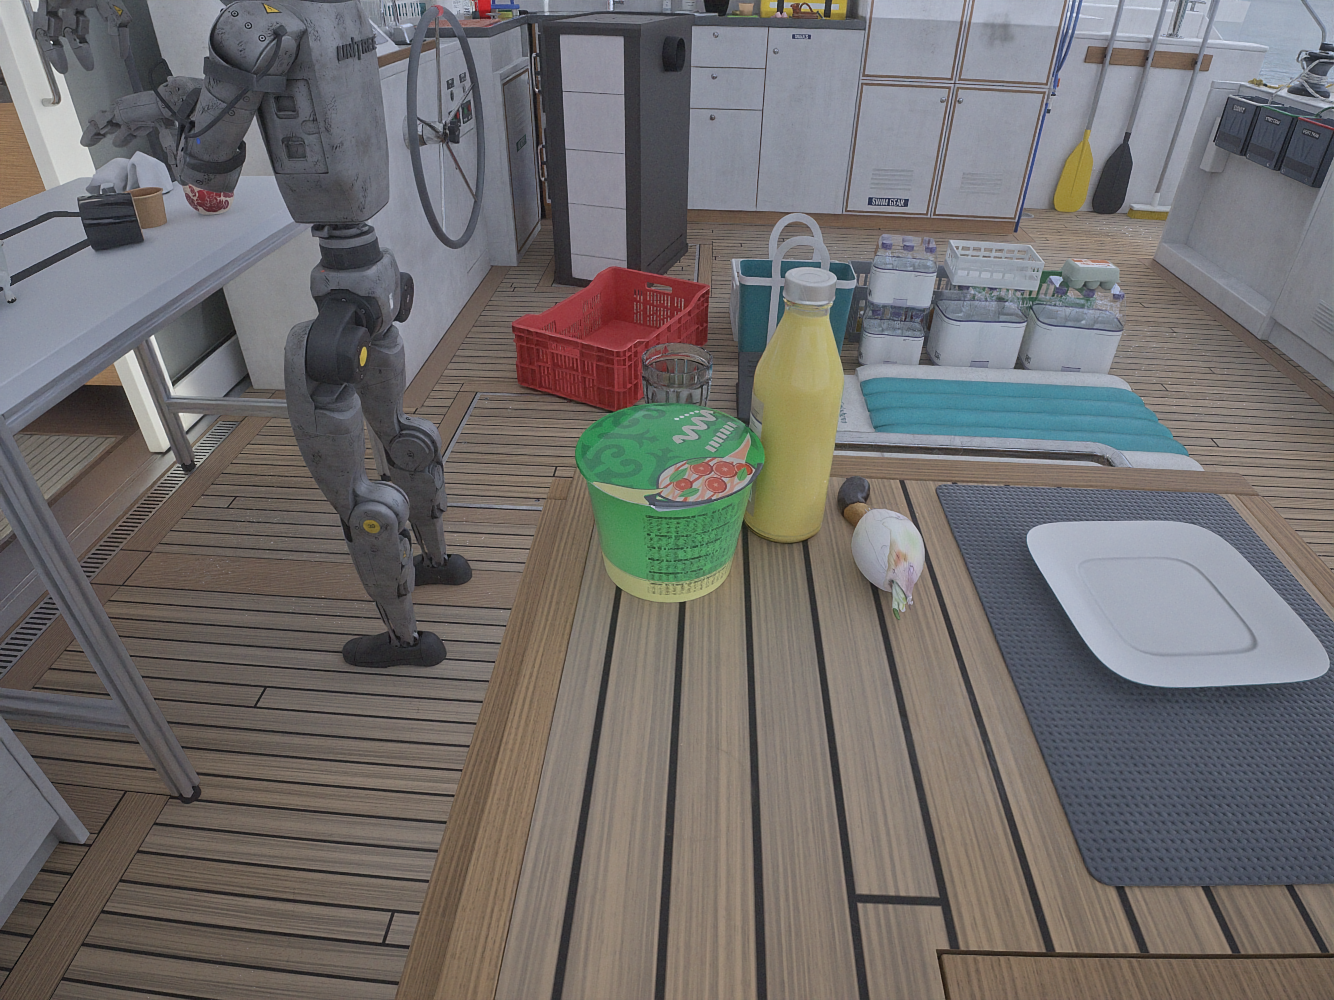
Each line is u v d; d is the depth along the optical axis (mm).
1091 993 382
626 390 2300
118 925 1094
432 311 2668
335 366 1136
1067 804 470
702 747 509
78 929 1085
